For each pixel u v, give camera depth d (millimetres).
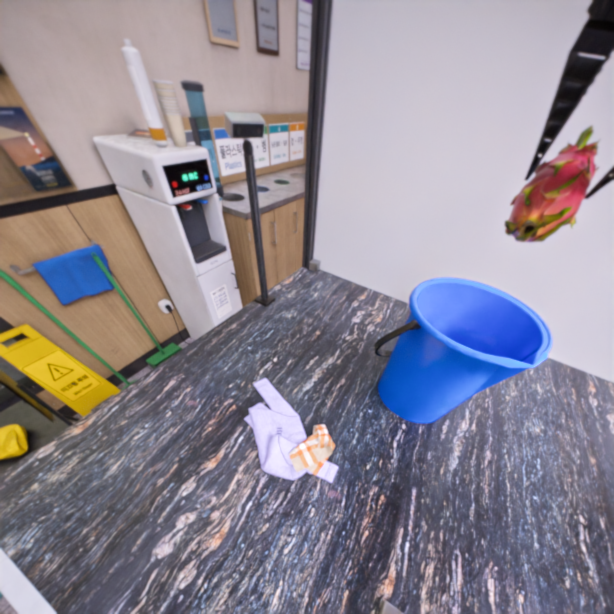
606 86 422
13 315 1044
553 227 270
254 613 354
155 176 940
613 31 176
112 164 1012
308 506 448
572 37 408
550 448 574
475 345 539
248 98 1462
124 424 512
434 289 481
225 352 664
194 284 1351
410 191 664
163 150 935
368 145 641
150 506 425
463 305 511
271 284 1855
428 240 724
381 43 514
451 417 602
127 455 474
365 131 625
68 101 901
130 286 1394
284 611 359
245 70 1373
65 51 846
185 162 980
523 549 438
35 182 896
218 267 1382
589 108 445
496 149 535
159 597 355
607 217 522
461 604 383
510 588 401
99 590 354
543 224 253
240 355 662
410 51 502
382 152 637
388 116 584
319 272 979
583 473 542
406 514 456
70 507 413
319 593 375
